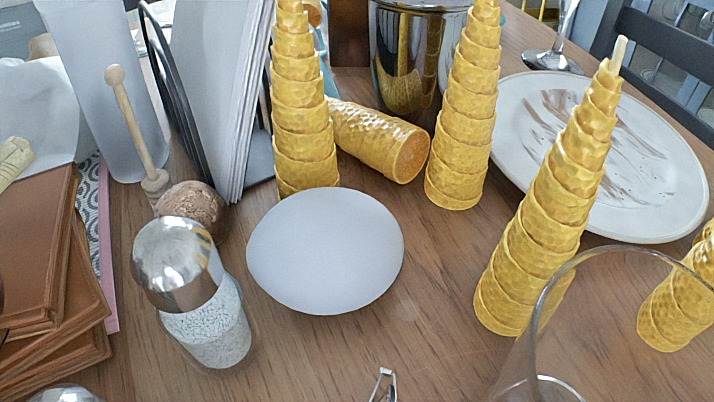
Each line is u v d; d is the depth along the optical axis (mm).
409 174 282
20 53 1405
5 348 150
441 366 198
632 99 339
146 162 243
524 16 513
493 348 203
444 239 254
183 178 294
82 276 181
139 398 182
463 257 244
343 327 214
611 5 617
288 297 185
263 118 343
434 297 226
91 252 243
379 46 269
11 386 158
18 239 174
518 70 401
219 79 246
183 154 313
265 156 303
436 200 270
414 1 227
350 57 392
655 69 1358
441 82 275
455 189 258
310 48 189
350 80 382
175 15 314
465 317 217
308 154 223
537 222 157
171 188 241
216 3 238
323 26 472
